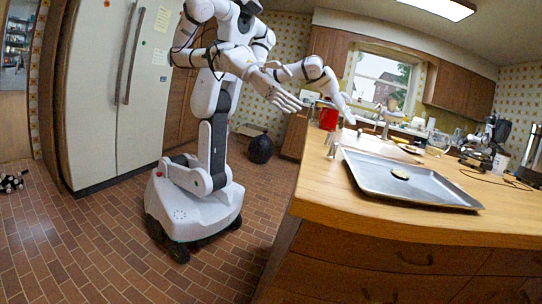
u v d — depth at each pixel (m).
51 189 0.807
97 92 0.934
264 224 1.246
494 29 0.917
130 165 1.294
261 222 1.264
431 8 1.298
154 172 1.022
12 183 0.575
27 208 0.547
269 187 1.815
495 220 0.137
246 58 0.562
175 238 0.702
